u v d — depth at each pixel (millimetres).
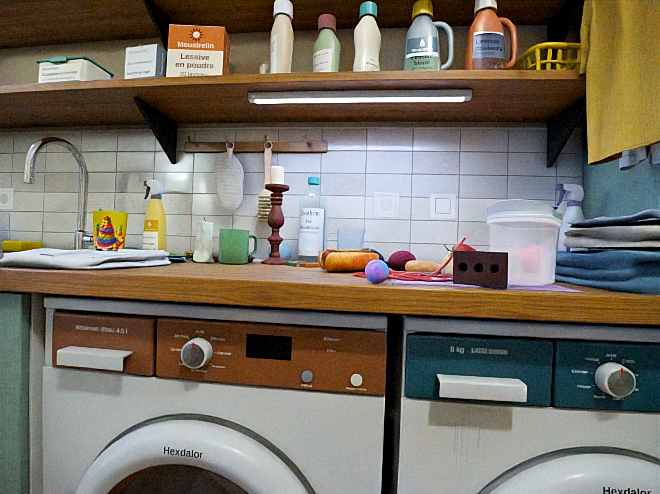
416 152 1088
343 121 1115
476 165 1068
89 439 566
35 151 913
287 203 1131
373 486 514
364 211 1105
